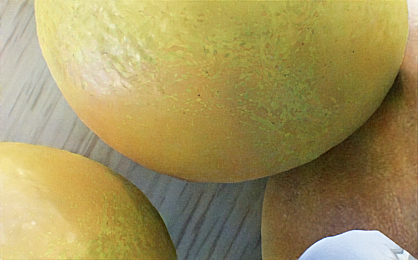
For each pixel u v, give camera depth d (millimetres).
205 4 163
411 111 199
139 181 240
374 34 176
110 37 171
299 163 194
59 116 238
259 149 180
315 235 207
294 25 165
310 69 170
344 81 176
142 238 192
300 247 210
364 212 200
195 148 179
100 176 198
